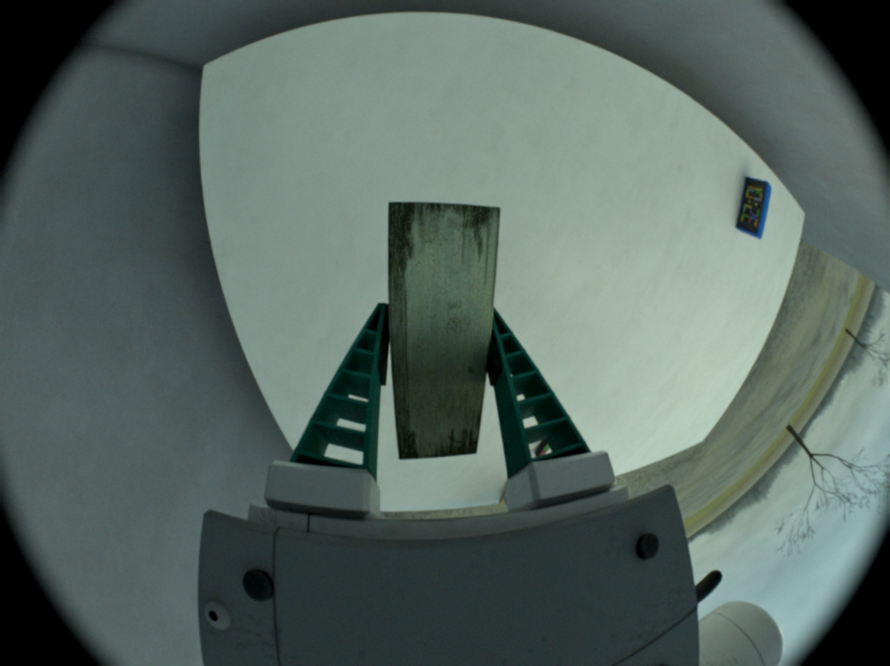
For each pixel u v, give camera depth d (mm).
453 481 765
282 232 353
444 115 294
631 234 407
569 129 309
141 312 307
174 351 410
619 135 309
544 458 67
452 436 108
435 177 343
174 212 365
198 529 356
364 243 383
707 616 61
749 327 595
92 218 143
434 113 291
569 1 197
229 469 551
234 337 662
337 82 245
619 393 637
